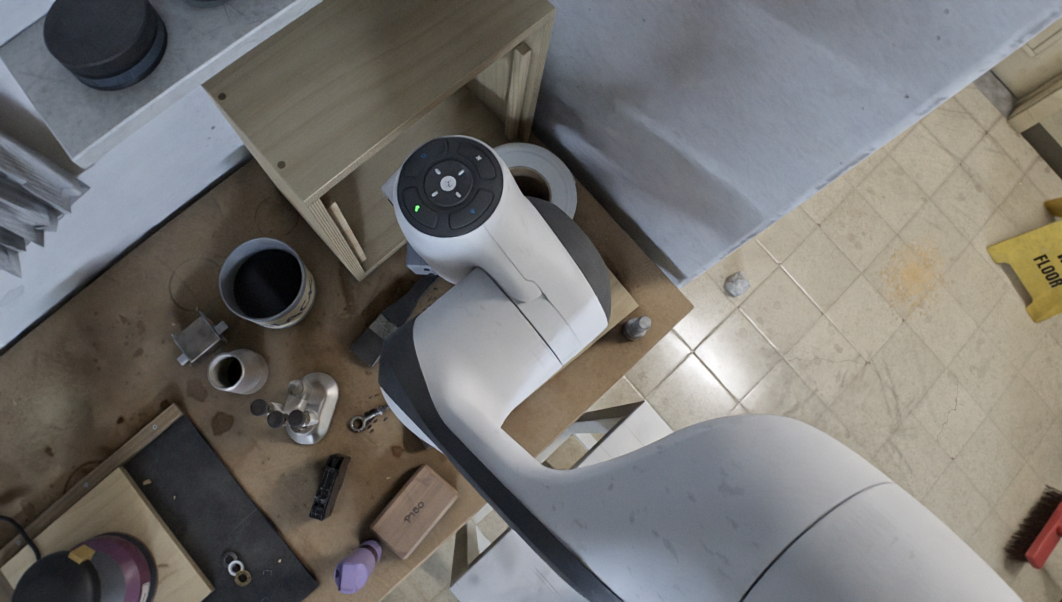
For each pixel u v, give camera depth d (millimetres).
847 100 496
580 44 756
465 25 641
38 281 796
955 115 2044
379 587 811
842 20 448
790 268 1864
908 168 1979
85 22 481
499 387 412
